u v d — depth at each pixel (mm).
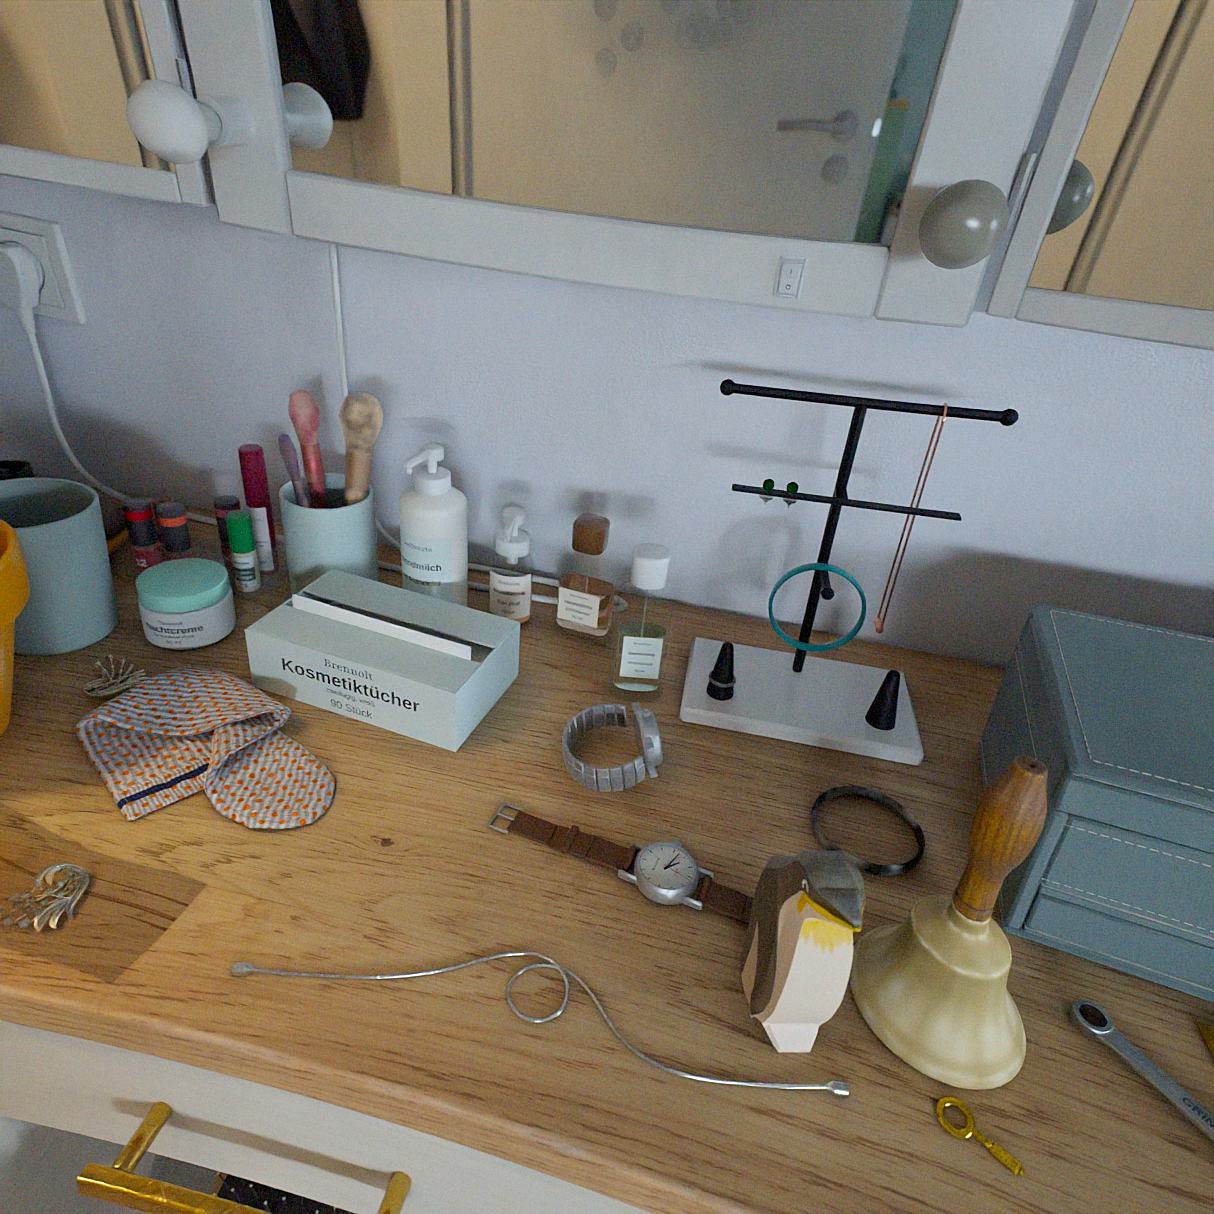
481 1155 431
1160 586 695
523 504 799
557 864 530
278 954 471
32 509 687
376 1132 445
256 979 459
